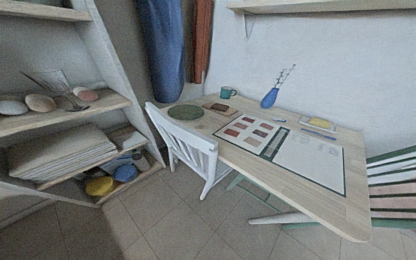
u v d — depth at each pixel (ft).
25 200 2.389
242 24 2.297
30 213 2.581
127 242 2.329
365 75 1.737
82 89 1.606
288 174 1.322
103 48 1.285
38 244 2.233
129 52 2.044
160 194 3.071
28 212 2.539
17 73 1.450
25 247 2.193
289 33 1.973
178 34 1.920
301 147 1.658
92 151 1.881
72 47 1.606
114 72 1.505
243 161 1.427
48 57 1.528
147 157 3.655
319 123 2.085
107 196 2.722
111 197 2.917
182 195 3.085
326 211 1.046
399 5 1.239
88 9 1.012
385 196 1.426
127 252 2.223
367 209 1.081
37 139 1.807
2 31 1.241
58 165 1.658
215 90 3.647
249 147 1.585
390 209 1.295
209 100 2.790
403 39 1.415
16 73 1.446
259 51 2.375
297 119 2.330
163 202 2.928
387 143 1.994
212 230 2.557
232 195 3.164
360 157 1.605
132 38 1.958
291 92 2.434
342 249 2.446
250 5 1.679
